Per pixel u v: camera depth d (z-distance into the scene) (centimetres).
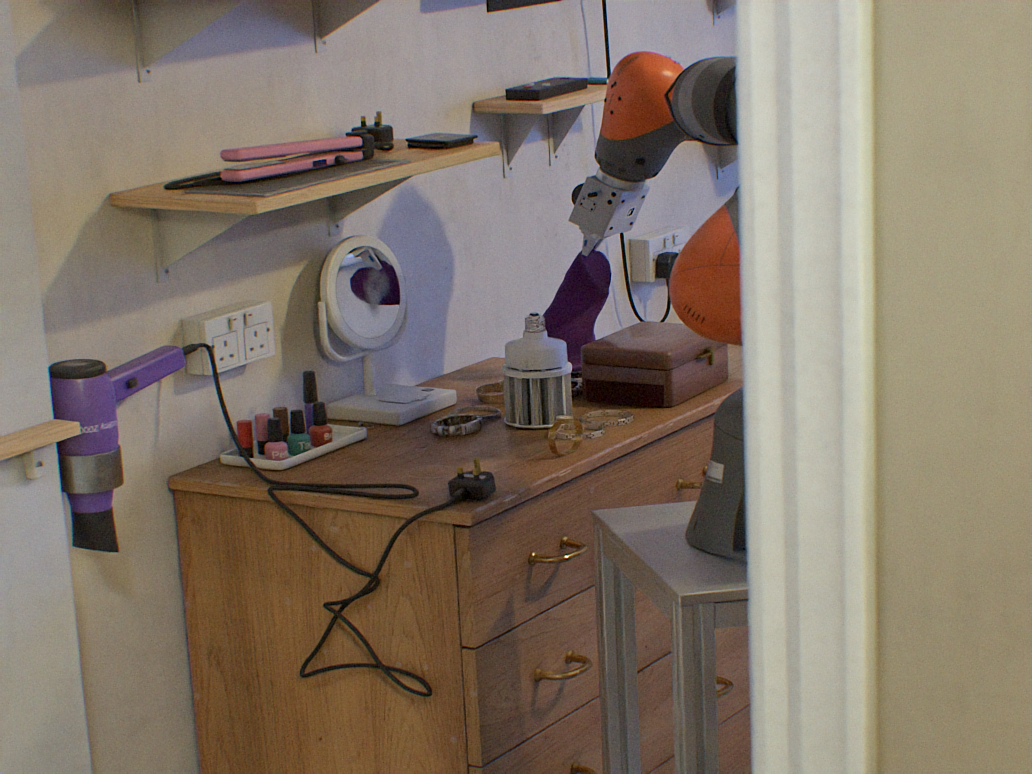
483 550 321.9
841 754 174.2
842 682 172.4
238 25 342.4
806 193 163.5
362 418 362.9
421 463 339.8
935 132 159.6
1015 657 167.3
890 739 173.7
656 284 451.7
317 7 356.5
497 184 402.7
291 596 335.0
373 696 333.1
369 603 329.0
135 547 337.0
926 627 169.9
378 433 356.9
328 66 360.8
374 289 366.5
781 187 164.7
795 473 169.8
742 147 165.5
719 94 342.3
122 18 322.3
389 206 377.9
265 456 341.0
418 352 389.2
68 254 318.9
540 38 408.5
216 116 340.7
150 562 340.0
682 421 361.1
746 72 163.7
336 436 354.5
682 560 305.0
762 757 178.0
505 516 325.5
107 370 327.9
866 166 161.5
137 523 336.7
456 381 387.2
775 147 164.2
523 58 404.9
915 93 159.5
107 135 322.5
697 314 300.6
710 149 463.1
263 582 336.7
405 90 377.8
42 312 316.1
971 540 166.5
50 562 313.6
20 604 309.9
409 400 364.9
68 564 316.5
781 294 167.0
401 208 380.6
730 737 390.3
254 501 333.5
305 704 339.2
